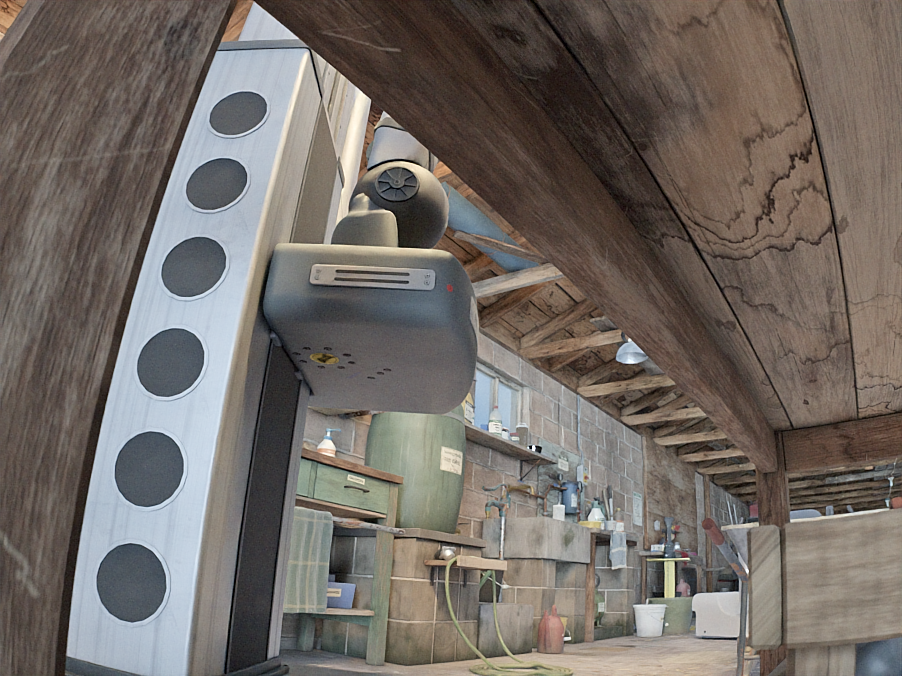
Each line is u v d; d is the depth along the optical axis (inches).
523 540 161.36
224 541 18.93
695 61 16.95
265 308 21.59
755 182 21.92
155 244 21.27
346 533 122.51
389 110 14.69
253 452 21.57
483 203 162.31
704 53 16.60
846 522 7.10
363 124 38.12
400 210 25.75
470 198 153.30
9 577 4.80
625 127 20.02
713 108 18.67
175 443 18.46
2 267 5.32
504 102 17.02
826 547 7.16
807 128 18.81
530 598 154.85
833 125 18.43
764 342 35.61
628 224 24.62
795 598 7.17
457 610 118.17
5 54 5.49
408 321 21.58
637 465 285.02
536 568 157.08
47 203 5.81
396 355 24.41
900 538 6.54
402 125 15.18
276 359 24.09
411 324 21.67
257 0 11.60
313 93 26.59
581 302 209.56
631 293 23.13
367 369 26.13
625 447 275.11
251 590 21.57
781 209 23.28
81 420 5.80
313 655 106.24
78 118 6.21
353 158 36.71
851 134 18.64
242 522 20.59
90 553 17.05
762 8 14.68
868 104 17.16
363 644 110.74
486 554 166.32
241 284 20.62
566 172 19.90
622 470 267.44
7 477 5.03
